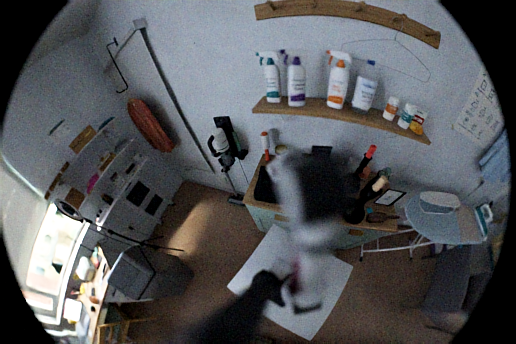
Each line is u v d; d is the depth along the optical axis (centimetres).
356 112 41.0
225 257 127.8
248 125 81.6
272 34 35.3
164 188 175.5
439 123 24.6
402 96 30.8
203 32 38.3
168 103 79.3
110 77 62.5
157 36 39.0
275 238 59.7
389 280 72.1
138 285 58.2
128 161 116.3
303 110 45.5
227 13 29.8
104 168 78.9
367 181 66.5
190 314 88.8
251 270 52.0
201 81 63.0
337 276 42.6
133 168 117.7
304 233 11.9
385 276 76.6
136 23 26.1
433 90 18.3
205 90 67.8
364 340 42.5
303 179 10.1
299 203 9.8
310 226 12.4
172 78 64.0
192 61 52.8
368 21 16.2
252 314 8.1
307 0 18.8
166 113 88.9
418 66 17.0
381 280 76.0
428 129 31.1
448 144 25.7
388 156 57.0
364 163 51.5
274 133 80.1
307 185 9.9
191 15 30.4
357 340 45.6
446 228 26.0
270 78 44.8
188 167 156.7
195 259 129.4
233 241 138.0
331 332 60.7
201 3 25.3
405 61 19.6
